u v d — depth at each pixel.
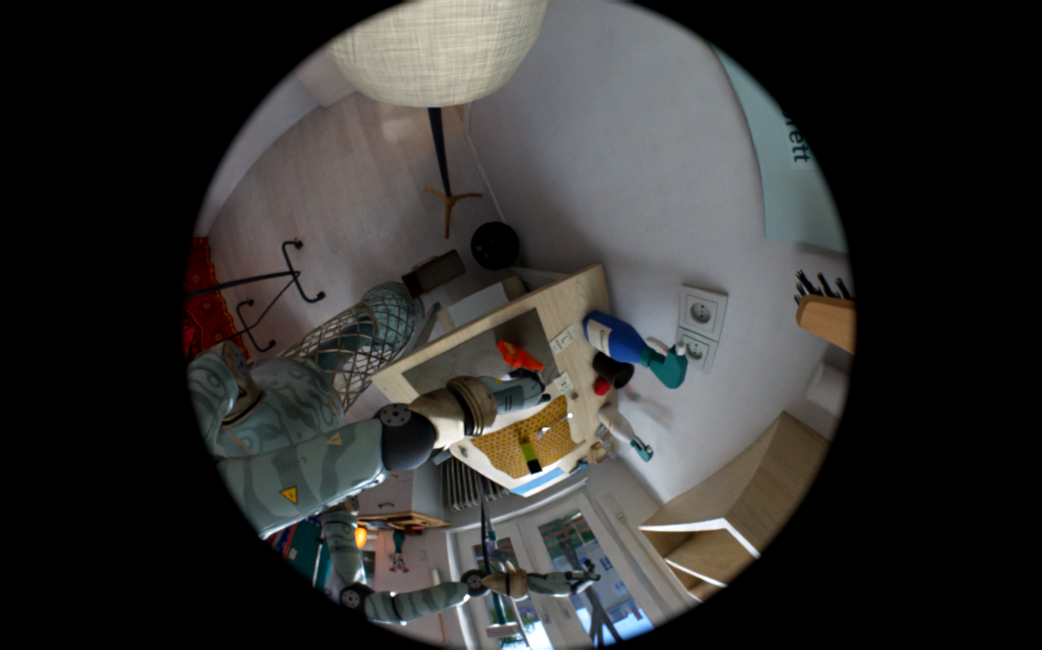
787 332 0.079
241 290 0.418
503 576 0.118
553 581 0.105
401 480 0.812
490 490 0.902
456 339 0.354
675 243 0.216
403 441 0.091
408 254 0.901
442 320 0.855
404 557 0.486
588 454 0.742
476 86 0.085
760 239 0.089
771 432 0.080
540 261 0.788
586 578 0.098
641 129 0.146
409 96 0.075
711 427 0.230
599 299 0.432
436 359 0.352
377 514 0.557
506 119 0.385
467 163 0.820
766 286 0.099
